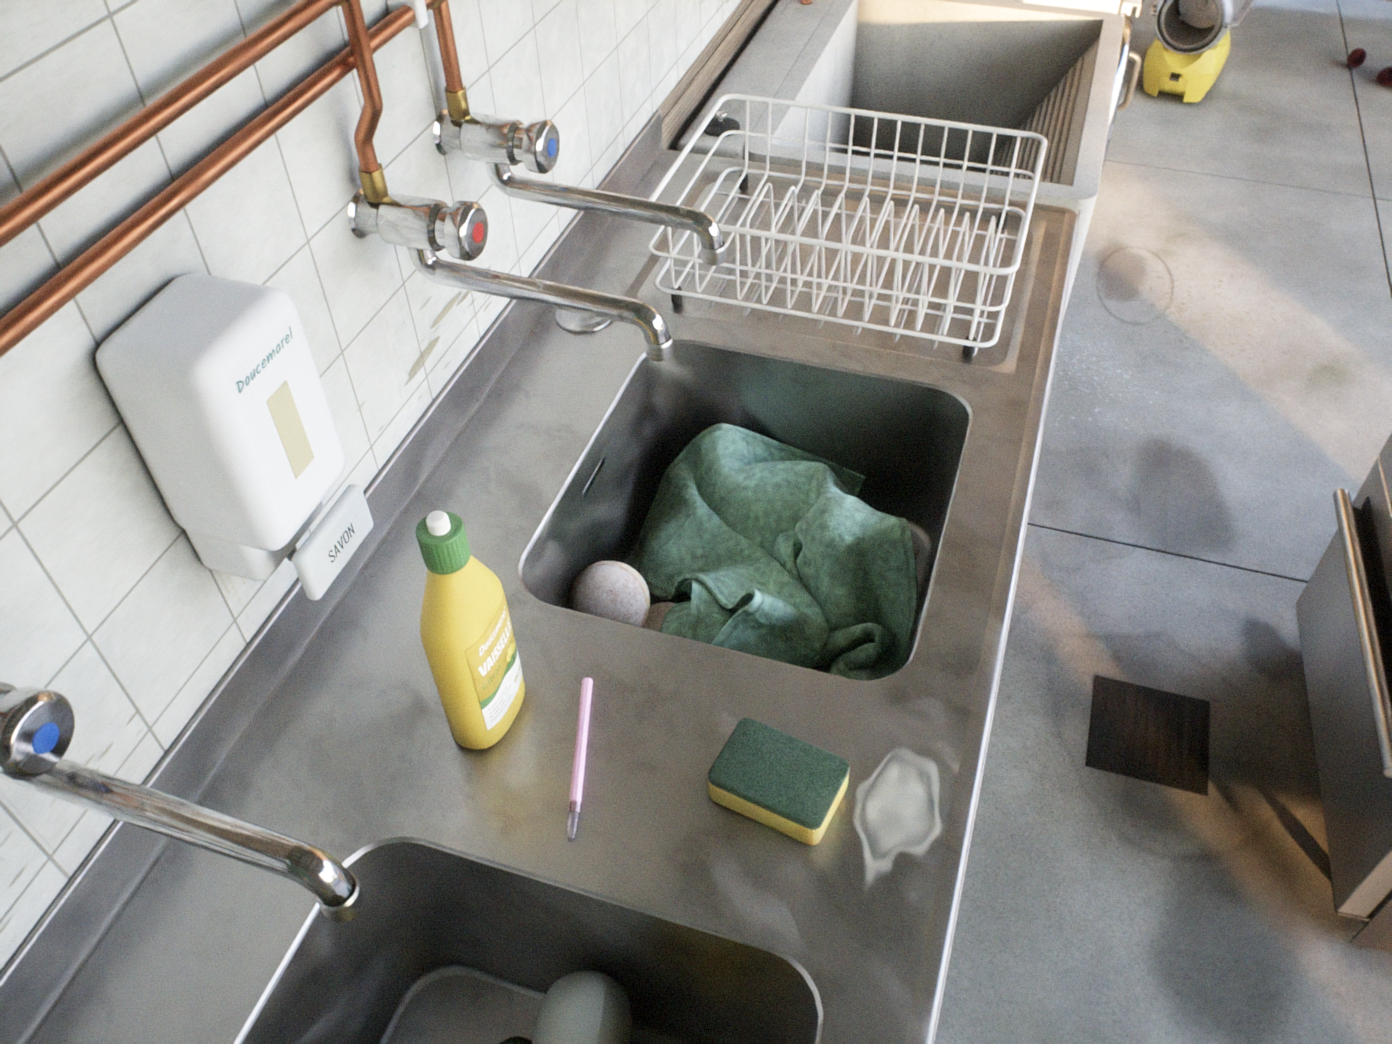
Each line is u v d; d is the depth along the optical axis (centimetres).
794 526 123.3
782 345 127.6
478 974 98.2
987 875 175.4
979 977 164.2
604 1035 84.9
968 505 109.2
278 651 94.6
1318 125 346.0
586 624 99.7
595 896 82.1
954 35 205.2
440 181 104.5
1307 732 192.5
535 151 99.0
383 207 90.8
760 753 86.4
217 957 79.1
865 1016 75.5
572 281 137.4
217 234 77.4
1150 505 231.5
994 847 178.7
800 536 117.5
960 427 122.0
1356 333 271.3
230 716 90.0
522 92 116.3
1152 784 186.0
